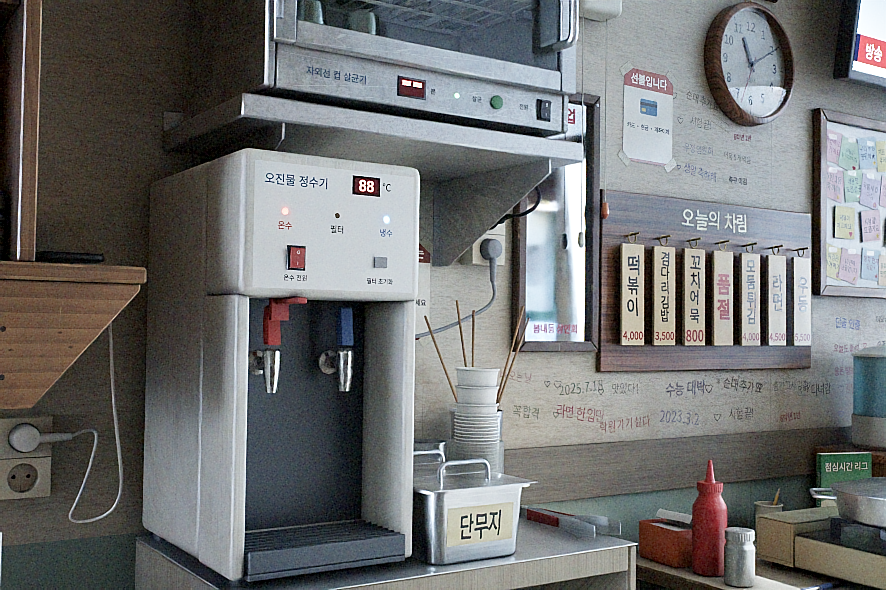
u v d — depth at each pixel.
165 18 1.489
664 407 2.052
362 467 1.371
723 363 2.133
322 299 1.285
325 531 1.290
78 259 1.143
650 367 2.012
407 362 1.289
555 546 1.421
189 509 1.272
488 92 1.432
